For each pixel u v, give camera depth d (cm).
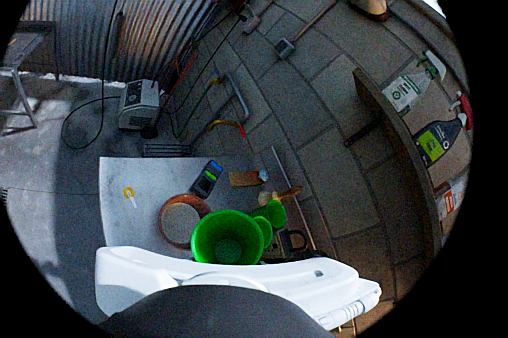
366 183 35.0
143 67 127.4
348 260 31.7
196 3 94.9
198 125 119.0
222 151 92.5
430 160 14.2
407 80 19.5
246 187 49.3
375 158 33.7
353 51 39.2
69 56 75.2
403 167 24.0
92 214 63.3
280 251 28.7
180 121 149.1
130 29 90.4
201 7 99.7
